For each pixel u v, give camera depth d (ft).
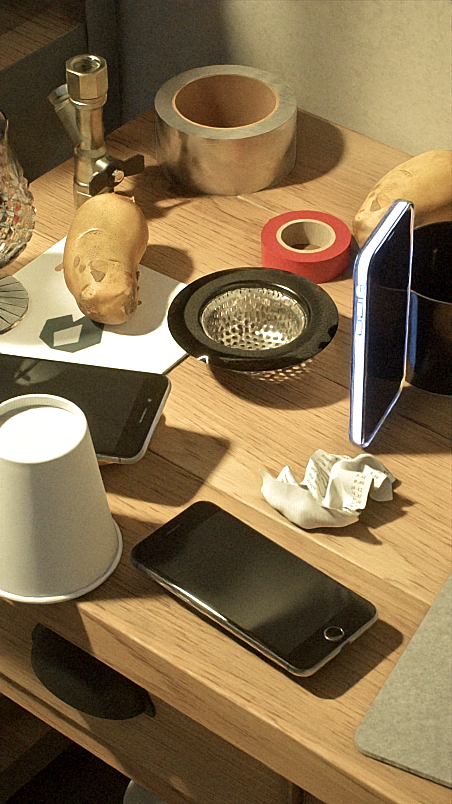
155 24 5.239
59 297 4.367
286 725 3.427
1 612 4.204
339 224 4.486
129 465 3.951
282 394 4.120
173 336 4.096
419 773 3.329
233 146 4.603
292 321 4.204
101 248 4.254
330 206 4.652
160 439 4.012
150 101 5.411
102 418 3.856
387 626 3.607
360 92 4.879
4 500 3.549
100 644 3.676
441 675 3.491
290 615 3.538
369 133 4.930
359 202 4.665
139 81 5.398
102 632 3.649
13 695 4.408
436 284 4.263
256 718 3.452
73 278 4.260
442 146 4.792
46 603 3.644
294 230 4.506
